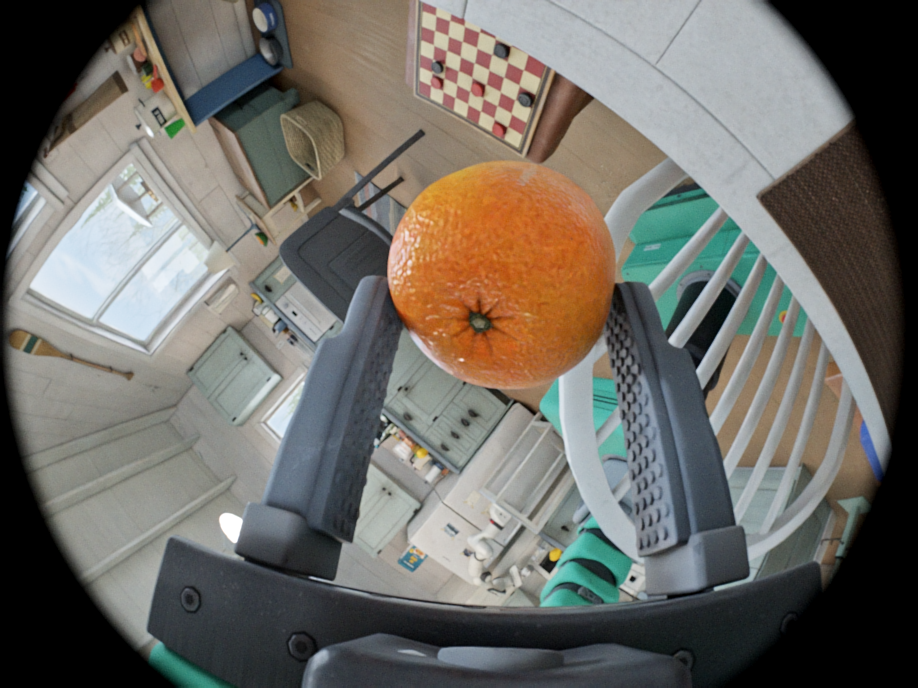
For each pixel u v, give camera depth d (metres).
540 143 0.641
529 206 0.068
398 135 1.491
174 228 2.074
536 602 2.603
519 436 3.192
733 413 1.327
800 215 0.121
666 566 0.055
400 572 3.326
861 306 0.115
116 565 1.619
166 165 1.619
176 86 1.283
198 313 2.862
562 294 0.071
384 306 0.096
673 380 0.071
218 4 1.100
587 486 0.291
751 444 1.362
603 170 0.979
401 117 1.376
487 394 3.412
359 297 0.097
